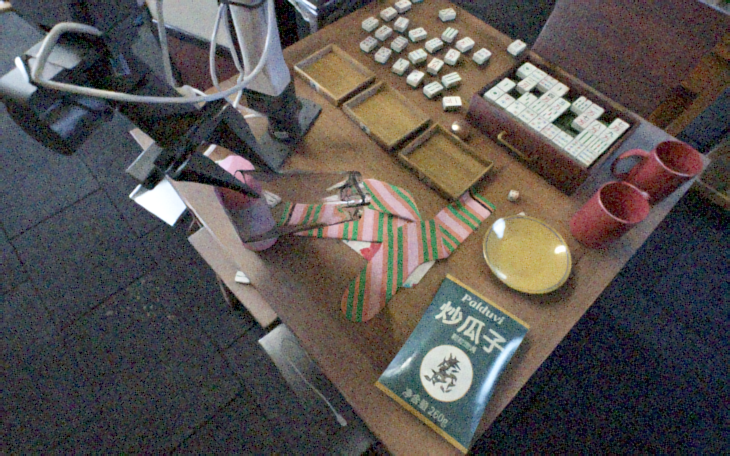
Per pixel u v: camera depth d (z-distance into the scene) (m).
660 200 0.727
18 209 1.594
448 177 0.762
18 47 2.071
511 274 0.664
